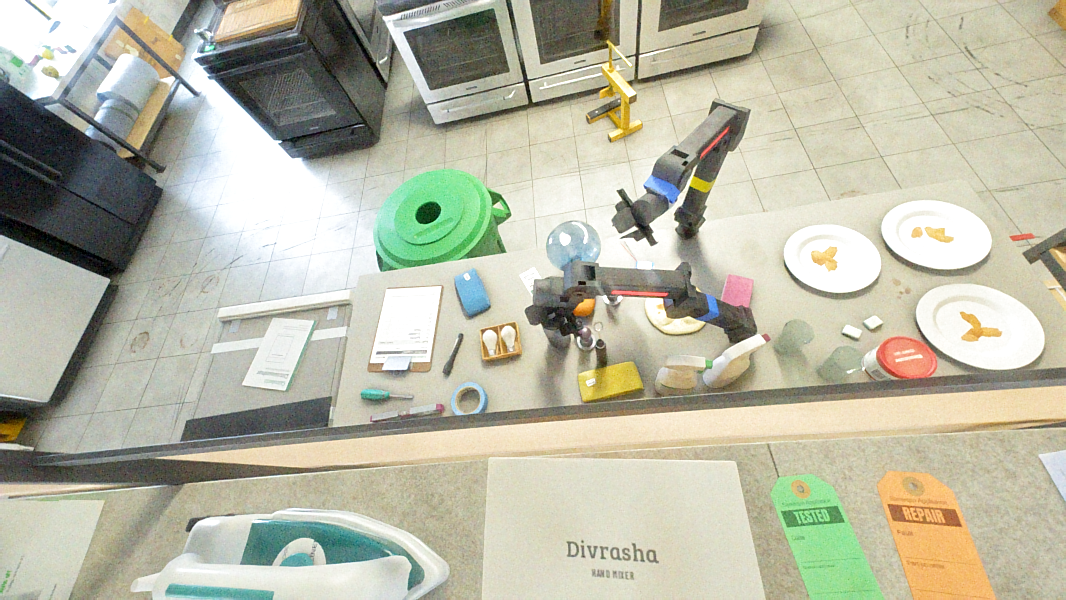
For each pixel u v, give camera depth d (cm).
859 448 42.8
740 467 44.2
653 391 112.7
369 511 50.3
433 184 190.7
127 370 277.3
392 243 181.0
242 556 45.1
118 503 58.1
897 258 115.2
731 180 244.2
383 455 84.5
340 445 87.4
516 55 271.4
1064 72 229.9
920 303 107.2
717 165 106.0
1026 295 104.9
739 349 88.3
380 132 335.9
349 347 140.4
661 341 118.4
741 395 31.8
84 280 291.1
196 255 314.9
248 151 361.7
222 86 276.8
